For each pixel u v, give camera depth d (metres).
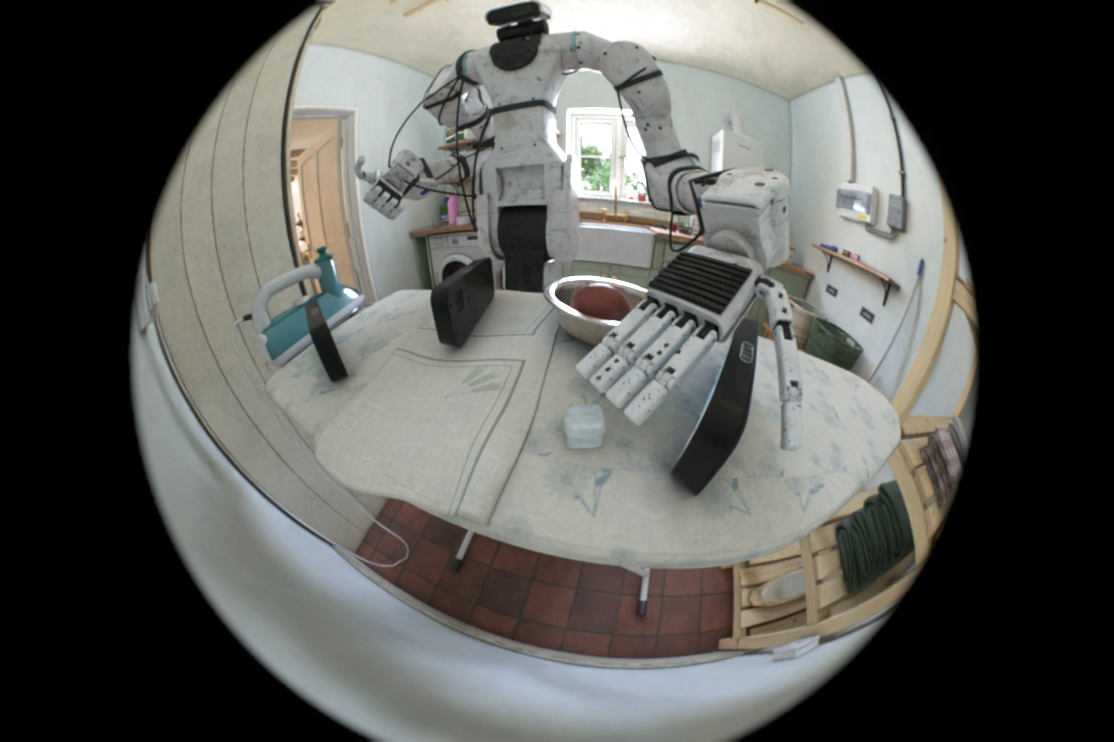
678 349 0.173
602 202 1.989
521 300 0.420
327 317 0.375
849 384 0.222
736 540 0.107
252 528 0.136
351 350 0.293
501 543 0.795
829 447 0.146
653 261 1.650
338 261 1.519
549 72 0.287
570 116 1.682
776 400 0.213
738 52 0.550
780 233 0.170
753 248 0.167
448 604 0.555
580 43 0.229
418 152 1.629
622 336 0.198
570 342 0.311
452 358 0.277
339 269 1.580
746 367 0.142
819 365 0.268
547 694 0.143
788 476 0.136
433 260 2.067
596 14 0.587
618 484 0.156
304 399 0.203
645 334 0.185
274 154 0.222
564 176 0.432
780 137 1.087
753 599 0.390
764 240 0.158
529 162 0.429
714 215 0.180
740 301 0.154
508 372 0.257
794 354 0.119
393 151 1.369
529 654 0.365
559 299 0.338
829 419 0.176
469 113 0.440
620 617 0.538
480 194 0.507
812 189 1.025
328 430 0.172
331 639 0.071
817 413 0.187
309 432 0.175
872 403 0.178
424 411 0.206
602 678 0.236
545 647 0.453
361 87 0.750
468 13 0.503
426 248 2.147
